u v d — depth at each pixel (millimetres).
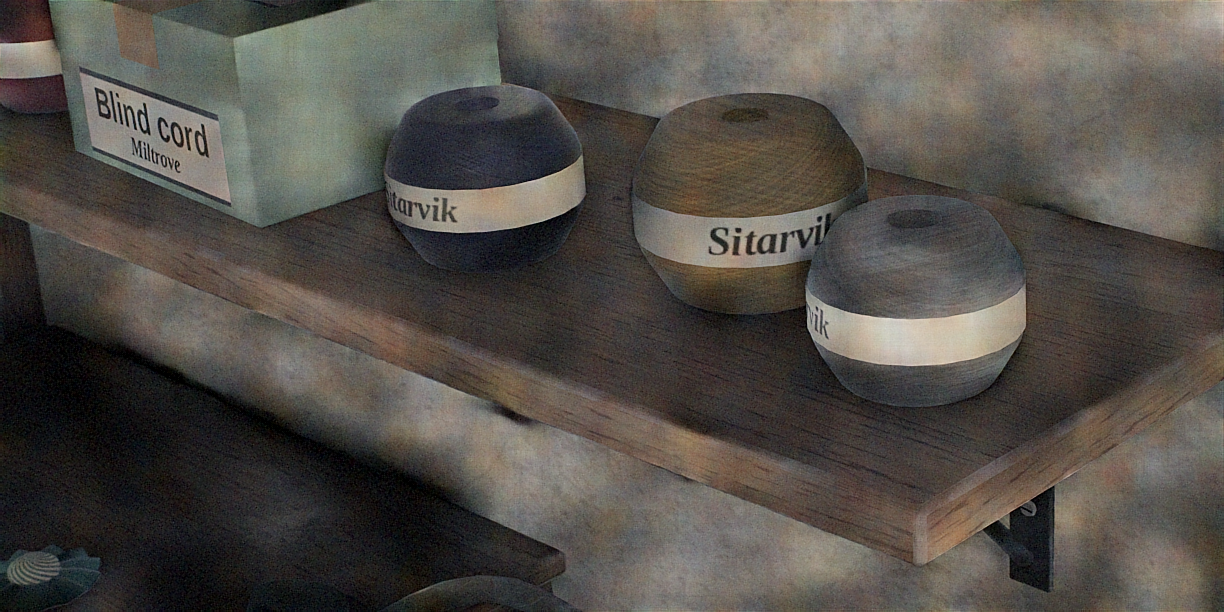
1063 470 689
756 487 688
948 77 884
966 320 681
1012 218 858
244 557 1150
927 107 898
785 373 736
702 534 1097
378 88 929
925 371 687
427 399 1236
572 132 847
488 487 1221
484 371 774
